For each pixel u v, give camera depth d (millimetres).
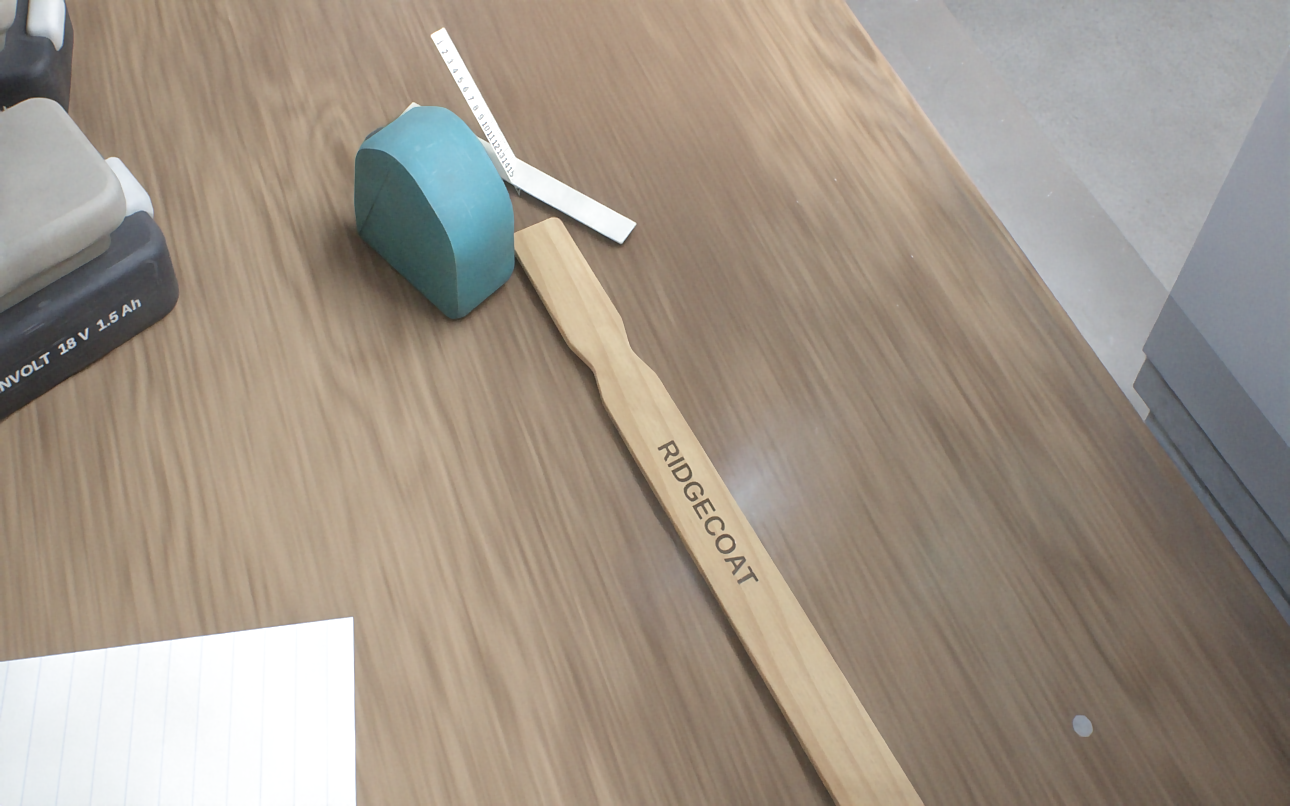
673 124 611
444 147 501
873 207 587
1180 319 621
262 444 491
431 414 504
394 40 633
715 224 574
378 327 528
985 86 2081
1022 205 1927
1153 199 1953
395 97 609
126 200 507
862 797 420
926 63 2106
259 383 508
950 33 2155
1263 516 609
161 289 511
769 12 665
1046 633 466
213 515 472
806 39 654
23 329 474
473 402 509
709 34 651
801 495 493
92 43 617
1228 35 2201
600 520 481
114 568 457
